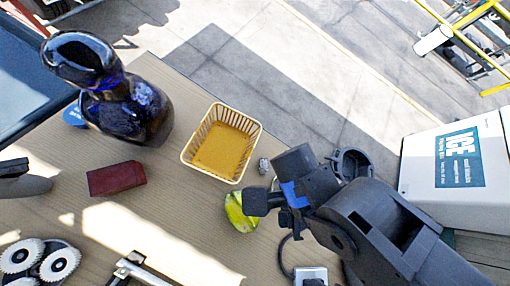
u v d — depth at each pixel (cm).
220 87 152.1
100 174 30.7
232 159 44.0
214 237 37.3
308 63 200.6
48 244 28.4
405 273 10.4
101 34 134.0
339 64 219.0
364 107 206.2
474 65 372.8
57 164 33.1
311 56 206.6
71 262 27.7
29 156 32.2
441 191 139.5
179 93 45.7
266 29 197.1
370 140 190.5
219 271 35.6
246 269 37.2
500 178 114.2
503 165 116.5
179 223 36.1
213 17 177.3
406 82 257.4
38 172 31.9
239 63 167.9
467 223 139.9
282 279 38.8
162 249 33.8
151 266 32.5
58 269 27.2
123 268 28.7
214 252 36.4
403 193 165.6
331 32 238.1
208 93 48.4
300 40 210.1
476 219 130.2
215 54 162.4
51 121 35.0
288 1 230.0
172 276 33.0
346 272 41.9
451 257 11.5
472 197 120.9
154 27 151.1
